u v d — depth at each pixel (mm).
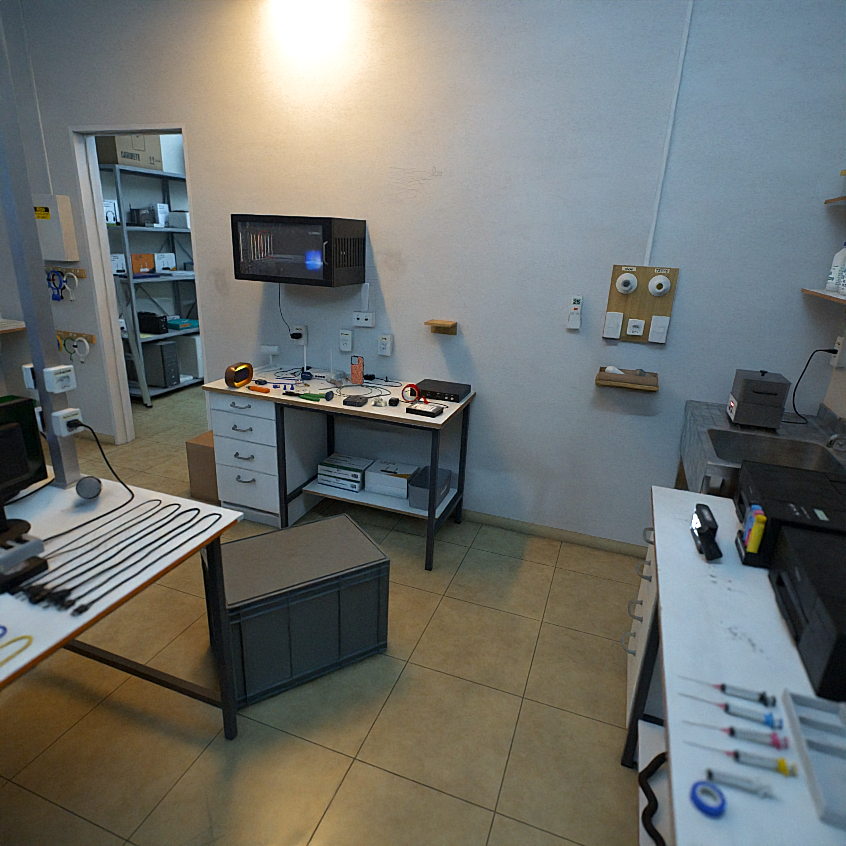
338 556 2038
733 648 1139
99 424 4051
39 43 3261
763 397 2194
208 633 2225
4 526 1375
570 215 2536
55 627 1084
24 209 1420
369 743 1778
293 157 2920
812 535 1300
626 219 2462
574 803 1617
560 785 1669
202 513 1537
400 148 2713
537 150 2504
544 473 2954
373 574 2030
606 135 2393
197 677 2007
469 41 2469
